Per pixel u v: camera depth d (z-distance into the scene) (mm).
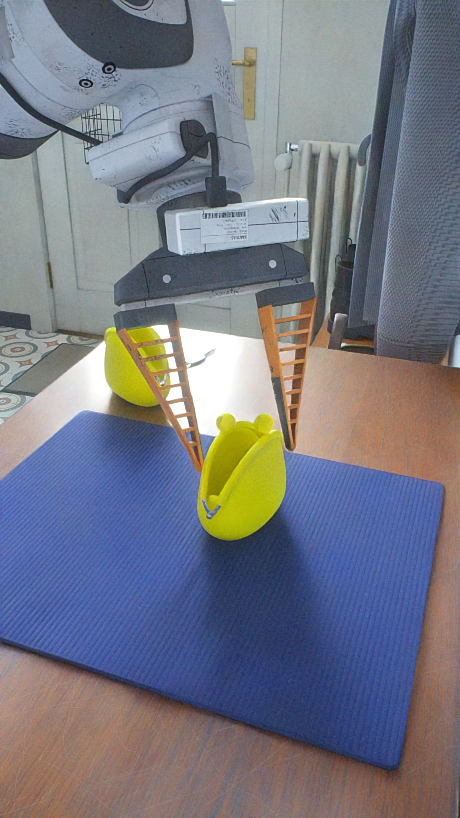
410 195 783
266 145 2298
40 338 2885
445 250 808
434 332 865
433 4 694
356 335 1752
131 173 429
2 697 378
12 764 344
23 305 2918
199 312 2708
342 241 2320
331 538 495
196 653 402
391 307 860
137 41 395
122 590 446
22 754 349
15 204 2703
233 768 344
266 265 492
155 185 462
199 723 366
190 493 540
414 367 760
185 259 471
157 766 344
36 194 2654
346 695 378
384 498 538
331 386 716
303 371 514
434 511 525
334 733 358
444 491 555
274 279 504
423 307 847
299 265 503
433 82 727
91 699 378
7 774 339
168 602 437
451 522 520
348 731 359
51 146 2574
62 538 490
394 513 522
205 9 454
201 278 475
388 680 387
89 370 739
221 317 2688
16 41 390
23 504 524
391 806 329
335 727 361
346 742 353
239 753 351
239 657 400
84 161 2567
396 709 371
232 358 772
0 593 441
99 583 451
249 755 350
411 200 785
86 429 623
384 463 590
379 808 328
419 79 726
